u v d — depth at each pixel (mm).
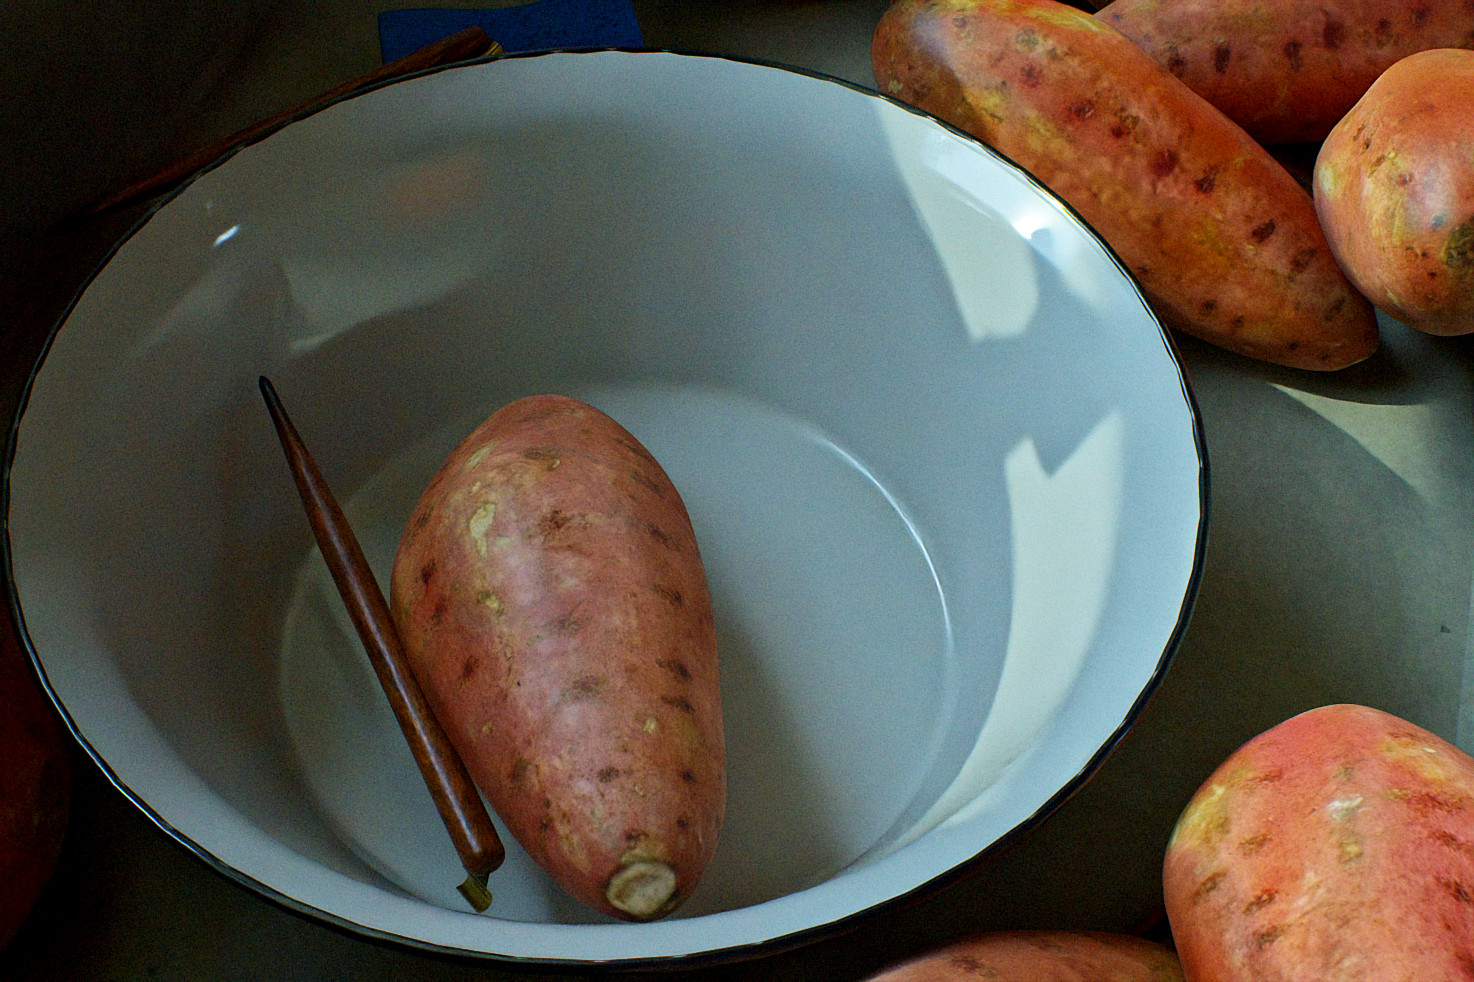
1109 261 573
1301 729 486
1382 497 651
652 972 430
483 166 631
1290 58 694
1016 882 559
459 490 543
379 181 619
